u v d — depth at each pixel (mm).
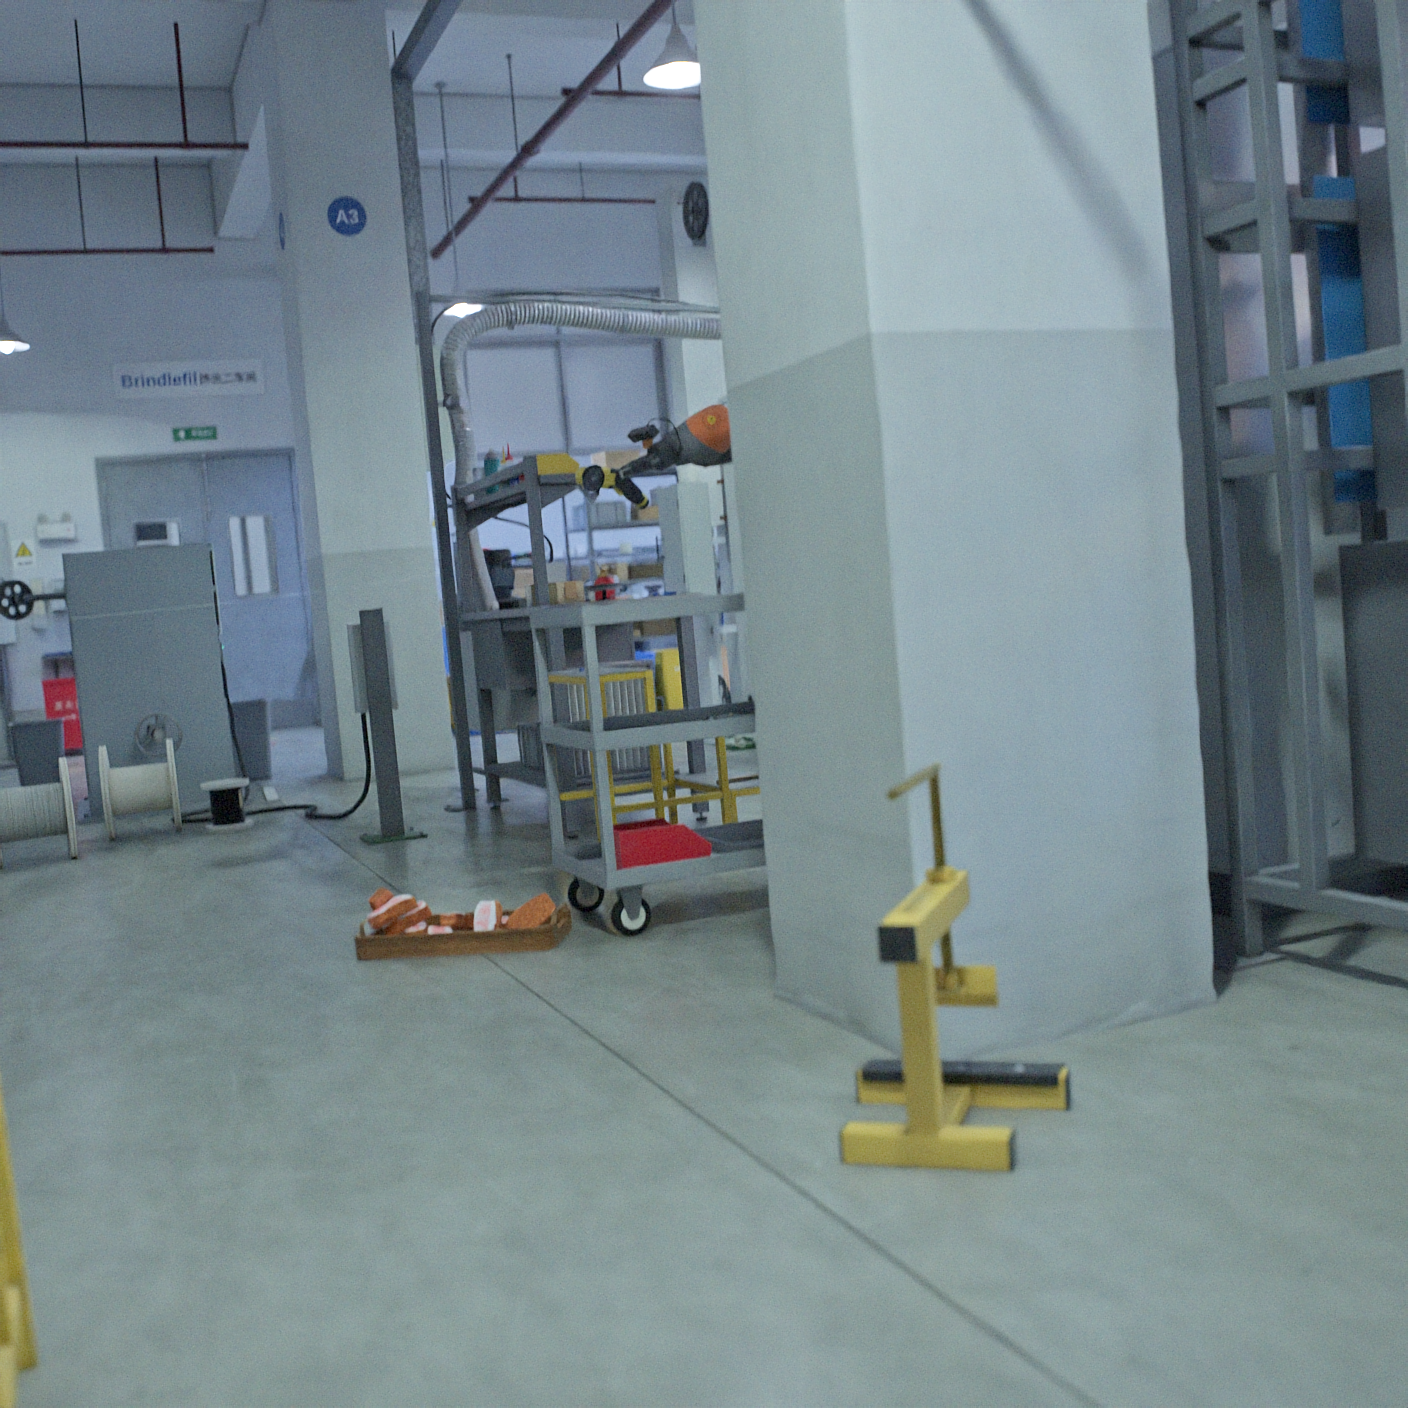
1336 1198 1869
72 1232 2113
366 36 7997
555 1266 1885
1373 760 3015
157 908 4697
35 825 5866
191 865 5545
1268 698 3298
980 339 2514
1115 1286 1698
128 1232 2099
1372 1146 2020
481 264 13364
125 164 12251
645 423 14112
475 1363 1650
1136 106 2615
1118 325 2614
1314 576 3335
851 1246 1869
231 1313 1820
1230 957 3018
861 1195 2025
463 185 13280
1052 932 2606
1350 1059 2374
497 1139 2366
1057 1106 2278
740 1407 1514
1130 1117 2219
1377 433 2841
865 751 2615
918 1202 1985
